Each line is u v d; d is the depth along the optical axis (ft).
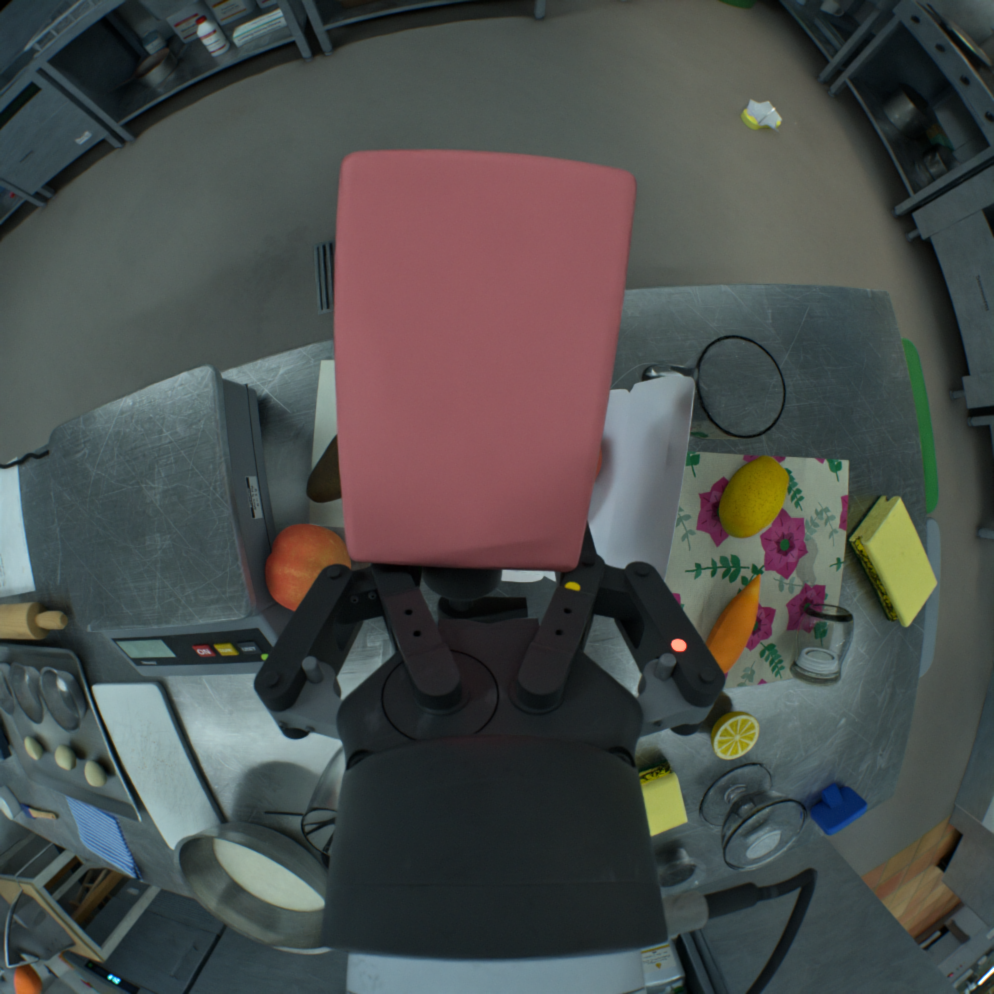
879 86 3.542
